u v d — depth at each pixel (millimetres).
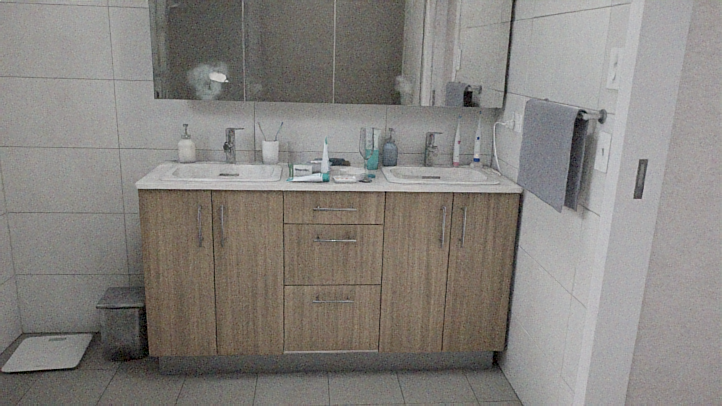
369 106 2616
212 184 2163
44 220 2617
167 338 2327
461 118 2668
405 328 2412
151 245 2221
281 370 2489
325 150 2274
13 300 2661
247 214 2223
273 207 2225
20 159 2538
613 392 1778
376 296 2362
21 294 2697
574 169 1790
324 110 2602
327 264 2307
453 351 2461
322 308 2354
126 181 2605
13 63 2433
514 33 2442
